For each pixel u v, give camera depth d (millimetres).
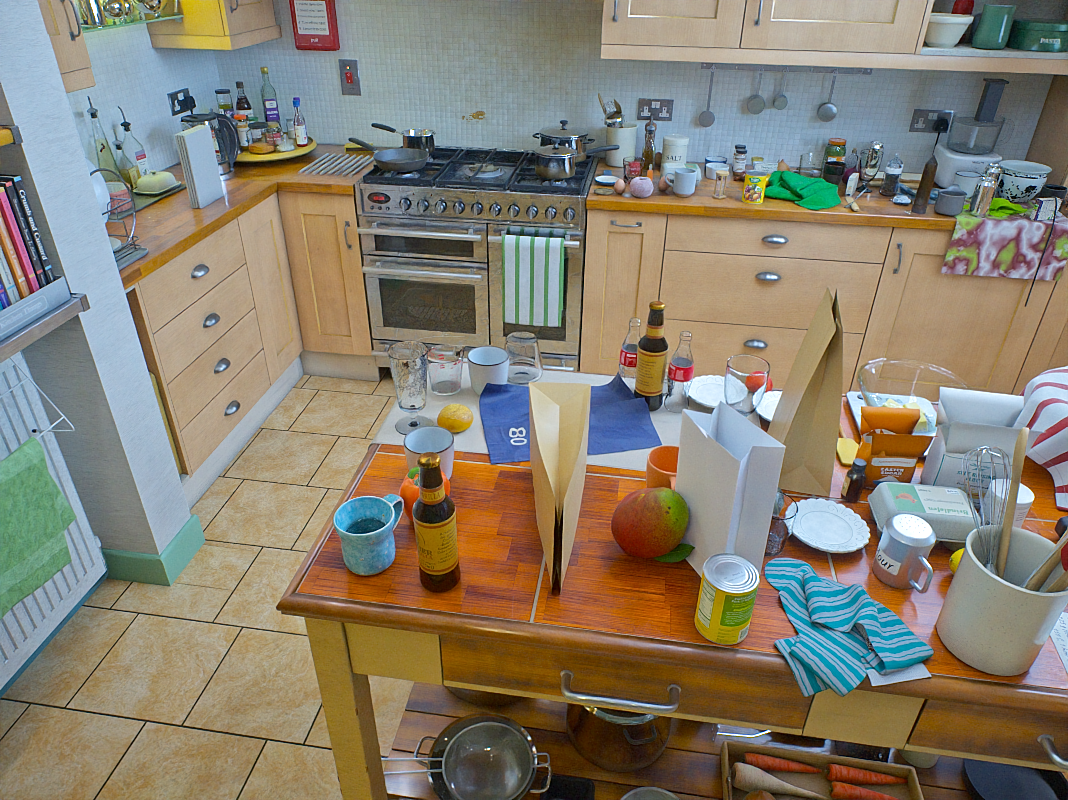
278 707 1985
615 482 1363
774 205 2751
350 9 3151
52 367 1981
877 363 2974
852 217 2684
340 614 1105
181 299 2426
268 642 2166
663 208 2769
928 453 1342
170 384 2408
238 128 3136
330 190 2928
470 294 3458
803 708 1100
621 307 3024
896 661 1012
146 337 2284
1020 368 2896
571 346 3139
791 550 1218
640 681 1123
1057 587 943
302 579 1152
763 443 1060
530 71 3170
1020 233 2620
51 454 1948
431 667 1183
